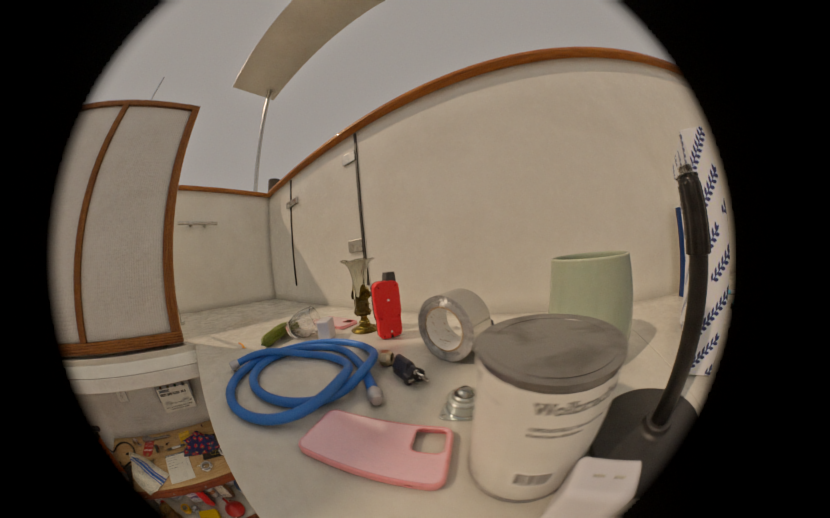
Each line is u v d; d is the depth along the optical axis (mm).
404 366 280
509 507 52
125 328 204
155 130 310
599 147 305
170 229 393
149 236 330
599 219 339
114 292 193
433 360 329
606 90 228
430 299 342
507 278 502
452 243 592
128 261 255
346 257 862
